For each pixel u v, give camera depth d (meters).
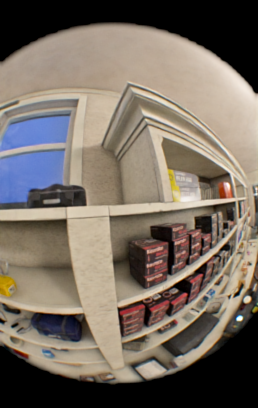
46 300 0.180
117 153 0.535
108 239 0.217
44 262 0.390
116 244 0.496
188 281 0.328
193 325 0.299
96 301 0.188
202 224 0.438
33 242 0.389
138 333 0.206
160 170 0.281
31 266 0.365
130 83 0.197
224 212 0.697
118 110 0.315
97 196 0.513
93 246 0.207
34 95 0.444
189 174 0.371
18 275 0.262
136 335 0.197
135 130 0.359
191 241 0.318
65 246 0.431
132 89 0.211
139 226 0.541
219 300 0.381
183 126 0.330
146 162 0.336
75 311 0.171
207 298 0.391
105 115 0.595
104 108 0.604
